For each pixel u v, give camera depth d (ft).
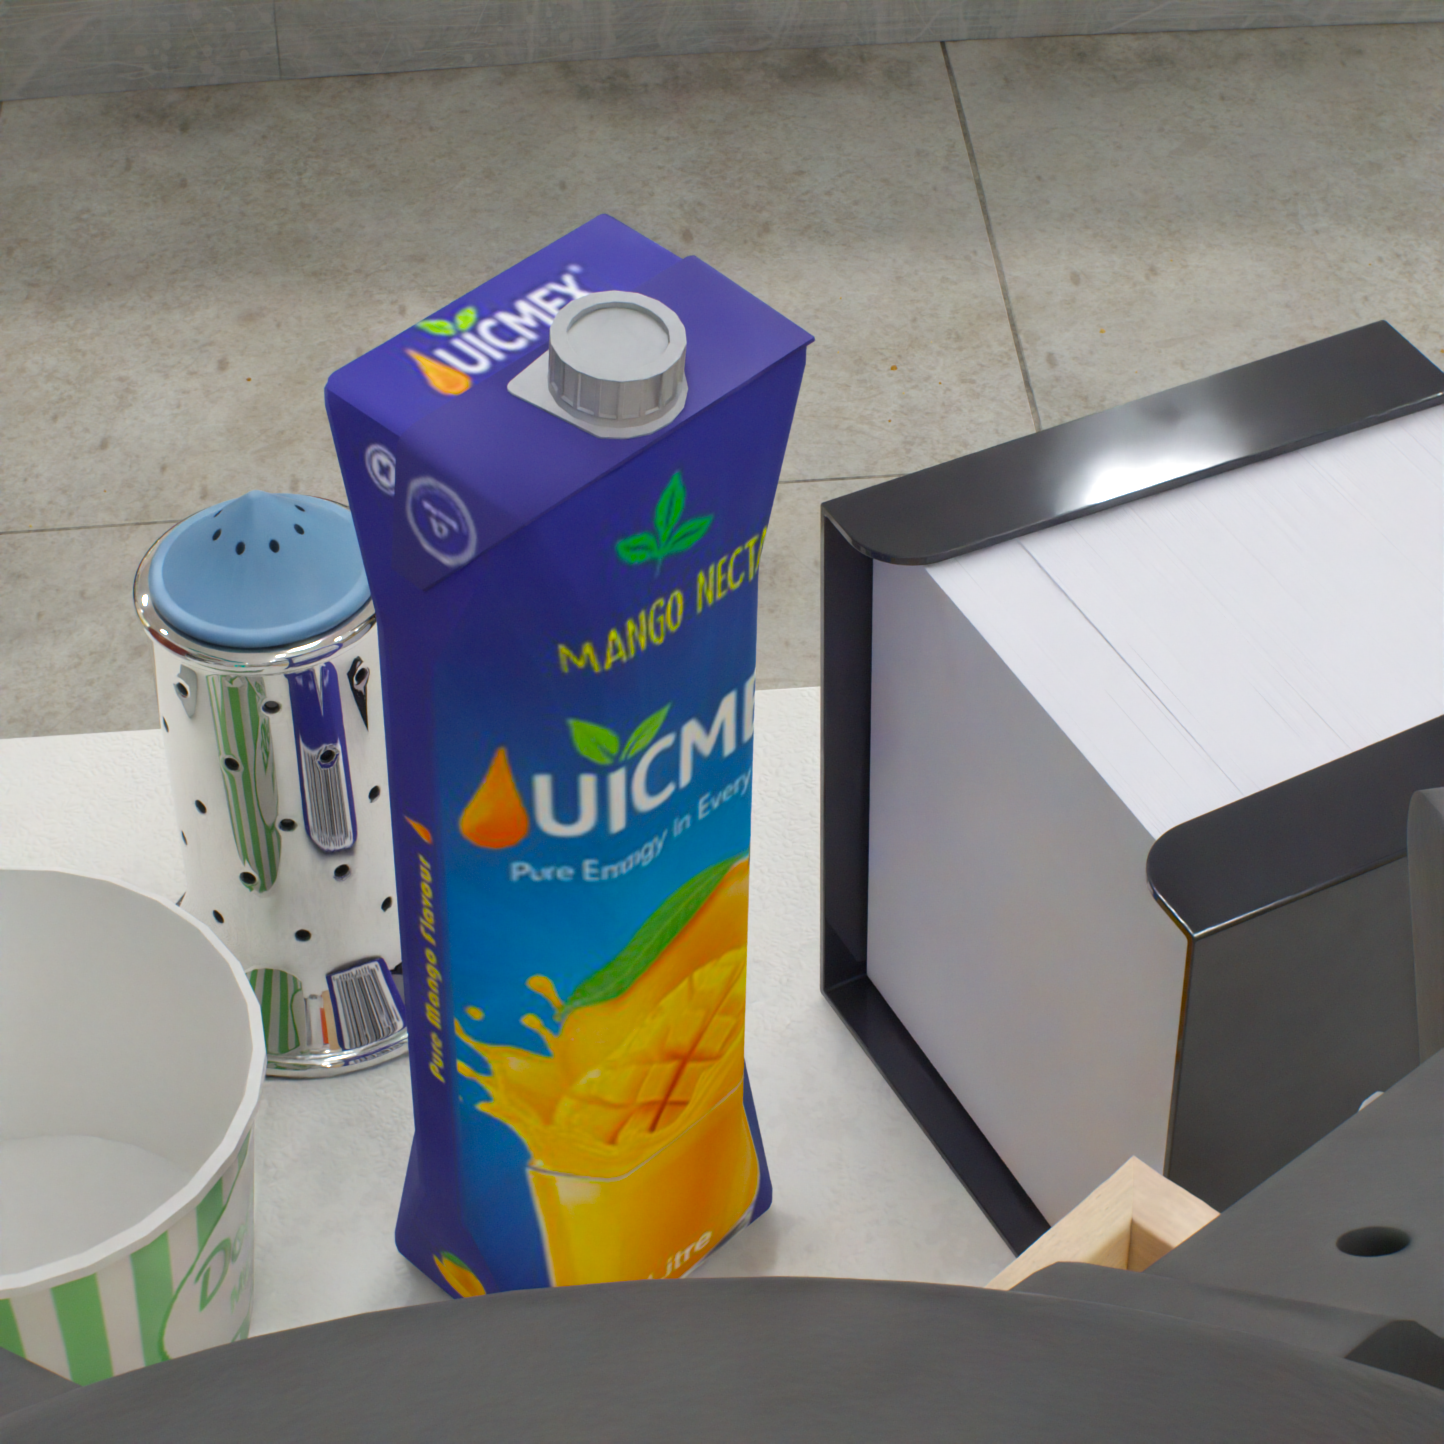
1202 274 6.554
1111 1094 1.527
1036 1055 1.594
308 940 1.708
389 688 1.339
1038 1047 1.589
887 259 6.607
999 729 1.523
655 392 1.255
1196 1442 0.198
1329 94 7.040
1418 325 6.421
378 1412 0.200
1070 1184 1.601
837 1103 1.718
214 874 1.694
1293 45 7.189
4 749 1.927
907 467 6.120
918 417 6.229
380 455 1.271
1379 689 1.479
